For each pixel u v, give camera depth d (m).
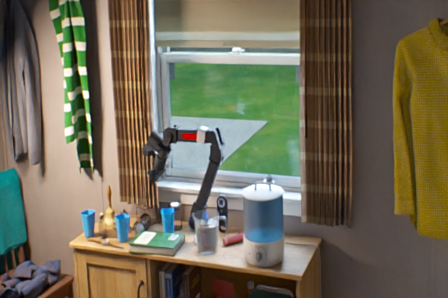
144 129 3.413
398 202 2.957
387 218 3.114
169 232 3.331
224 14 3.266
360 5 2.991
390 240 3.127
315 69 3.018
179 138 3.181
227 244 3.203
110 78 3.547
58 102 3.699
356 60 3.040
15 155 3.732
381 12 2.962
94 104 3.609
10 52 3.588
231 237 3.210
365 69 3.032
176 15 3.363
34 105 3.654
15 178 3.798
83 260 3.332
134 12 3.321
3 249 3.703
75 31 3.461
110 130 3.603
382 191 3.101
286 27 3.160
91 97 3.612
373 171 3.100
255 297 3.146
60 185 3.794
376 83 3.025
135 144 3.457
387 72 2.998
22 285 3.455
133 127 3.433
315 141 3.079
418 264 3.097
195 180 3.524
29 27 3.636
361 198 3.145
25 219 3.934
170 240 3.198
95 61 3.563
